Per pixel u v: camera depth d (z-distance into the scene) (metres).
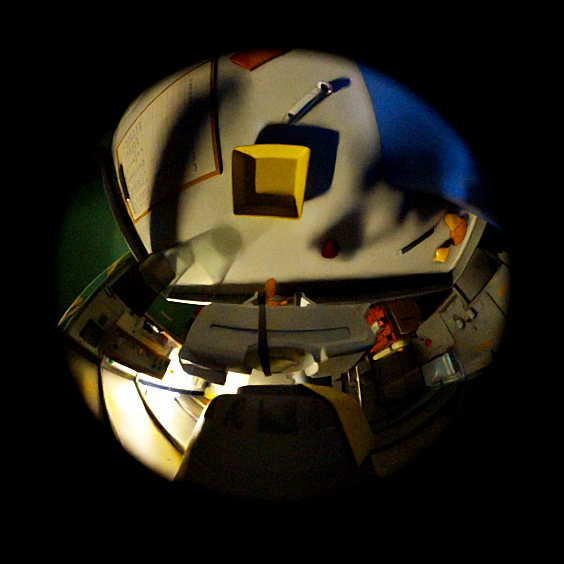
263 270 0.203
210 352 0.073
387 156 0.052
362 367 1.567
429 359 0.822
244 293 0.252
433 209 0.071
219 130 0.061
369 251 0.152
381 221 0.118
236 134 0.068
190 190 0.115
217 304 0.131
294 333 0.100
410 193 0.076
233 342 0.085
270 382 1.728
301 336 0.097
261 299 0.168
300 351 0.074
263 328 0.089
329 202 0.119
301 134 0.068
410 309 0.811
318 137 0.067
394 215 0.106
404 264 0.150
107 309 0.399
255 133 0.069
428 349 0.914
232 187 0.102
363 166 0.079
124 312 0.568
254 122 0.058
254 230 0.156
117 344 0.354
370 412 0.835
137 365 0.508
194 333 0.086
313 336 0.096
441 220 0.072
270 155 0.085
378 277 0.181
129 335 0.512
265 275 0.210
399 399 0.752
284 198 0.120
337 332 0.098
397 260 0.149
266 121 0.058
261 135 0.071
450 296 0.662
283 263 0.189
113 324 0.408
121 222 0.116
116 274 0.541
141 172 0.068
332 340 0.090
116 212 0.092
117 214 0.097
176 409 0.566
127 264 0.688
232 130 0.064
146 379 0.599
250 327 0.102
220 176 0.106
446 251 0.083
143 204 0.112
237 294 0.257
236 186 0.105
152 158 0.059
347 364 0.076
